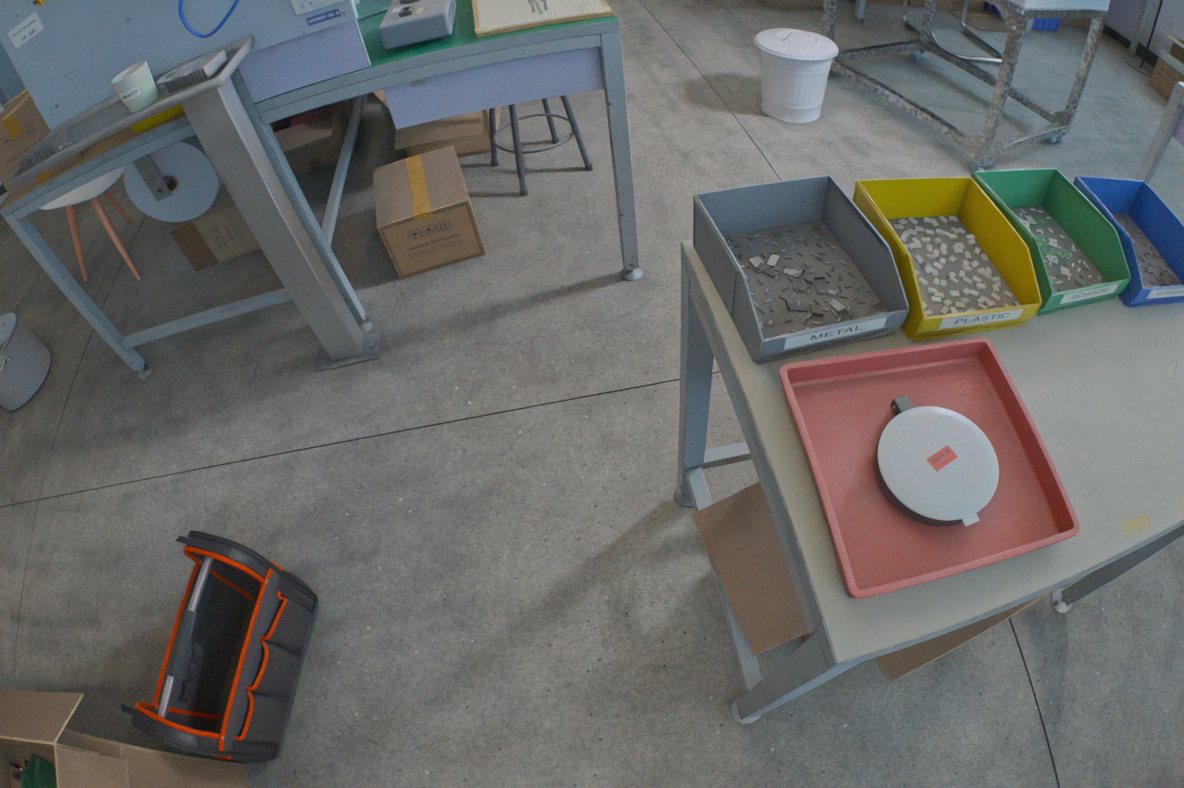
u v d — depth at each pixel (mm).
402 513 1376
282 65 1017
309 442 1510
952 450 528
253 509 1408
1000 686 1009
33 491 1495
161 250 2130
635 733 1064
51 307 2059
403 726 1095
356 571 1300
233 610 1208
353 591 1272
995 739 946
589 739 1064
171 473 1491
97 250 2248
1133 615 1023
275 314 1800
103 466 1527
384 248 1917
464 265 1825
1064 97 2350
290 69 1030
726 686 1101
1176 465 510
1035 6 1336
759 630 956
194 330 1811
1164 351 600
